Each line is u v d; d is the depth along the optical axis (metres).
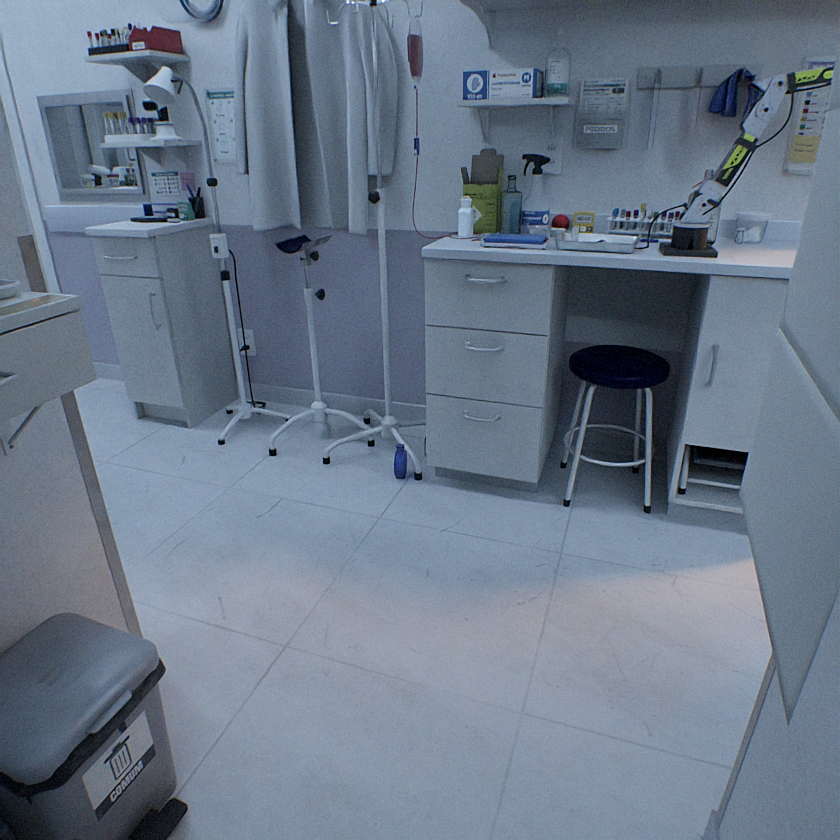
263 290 2.671
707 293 1.637
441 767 1.207
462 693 1.372
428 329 1.953
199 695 1.372
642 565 1.774
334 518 2.019
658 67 1.838
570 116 1.991
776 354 0.545
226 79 2.337
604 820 1.103
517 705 1.340
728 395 1.718
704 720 1.292
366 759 1.225
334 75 2.143
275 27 2.125
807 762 0.664
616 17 1.835
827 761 0.611
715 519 1.955
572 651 1.480
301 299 2.624
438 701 1.353
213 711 1.333
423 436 2.564
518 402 1.950
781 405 0.504
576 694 1.364
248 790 1.166
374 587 1.705
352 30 2.036
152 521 2.012
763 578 0.485
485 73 1.901
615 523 1.970
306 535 1.934
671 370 2.214
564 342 2.287
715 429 1.769
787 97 1.770
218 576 1.754
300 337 2.705
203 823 1.106
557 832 1.085
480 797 1.149
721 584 1.691
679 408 1.979
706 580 1.708
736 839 0.884
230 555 1.843
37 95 2.660
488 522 1.986
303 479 2.253
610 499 2.100
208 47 2.308
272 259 2.593
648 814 1.111
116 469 2.337
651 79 1.857
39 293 0.867
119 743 0.988
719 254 1.689
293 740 1.266
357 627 1.565
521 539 1.900
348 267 2.487
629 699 1.348
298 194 2.343
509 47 1.968
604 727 1.284
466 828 1.096
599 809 1.122
